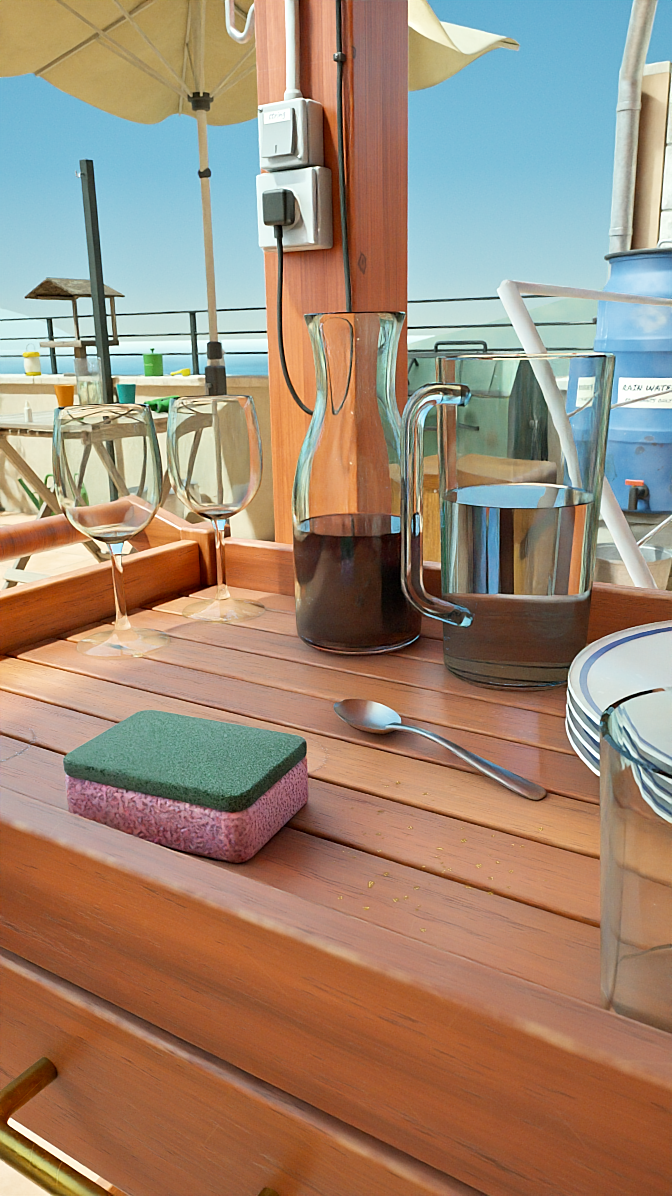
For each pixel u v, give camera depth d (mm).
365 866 375
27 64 3797
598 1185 231
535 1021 233
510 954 319
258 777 383
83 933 328
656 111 3154
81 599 699
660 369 2838
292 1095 293
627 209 3210
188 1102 315
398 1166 268
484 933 331
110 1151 351
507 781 434
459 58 3895
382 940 265
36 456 5331
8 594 644
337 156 1096
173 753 407
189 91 3548
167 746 414
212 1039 302
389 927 336
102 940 323
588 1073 224
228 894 289
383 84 1119
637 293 2827
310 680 580
